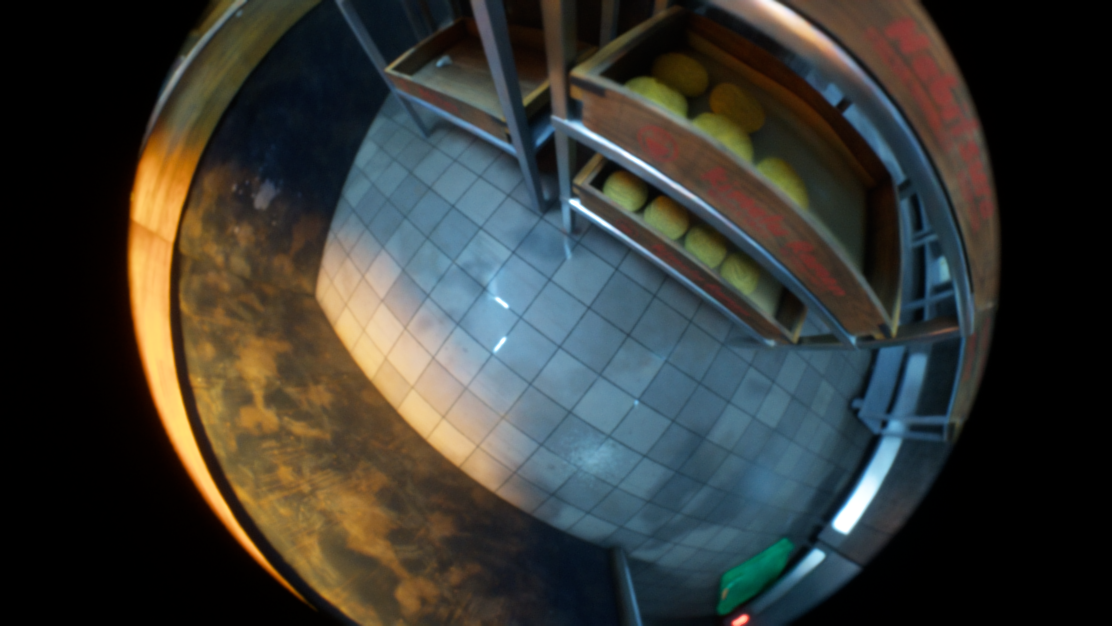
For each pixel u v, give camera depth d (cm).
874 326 19.7
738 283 49.7
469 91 66.1
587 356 77.9
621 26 52.3
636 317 80.6
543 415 73.1
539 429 71.8
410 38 116.3
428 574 19.6
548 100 58.1
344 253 90.0
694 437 68.3
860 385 63.1
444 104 61.3
